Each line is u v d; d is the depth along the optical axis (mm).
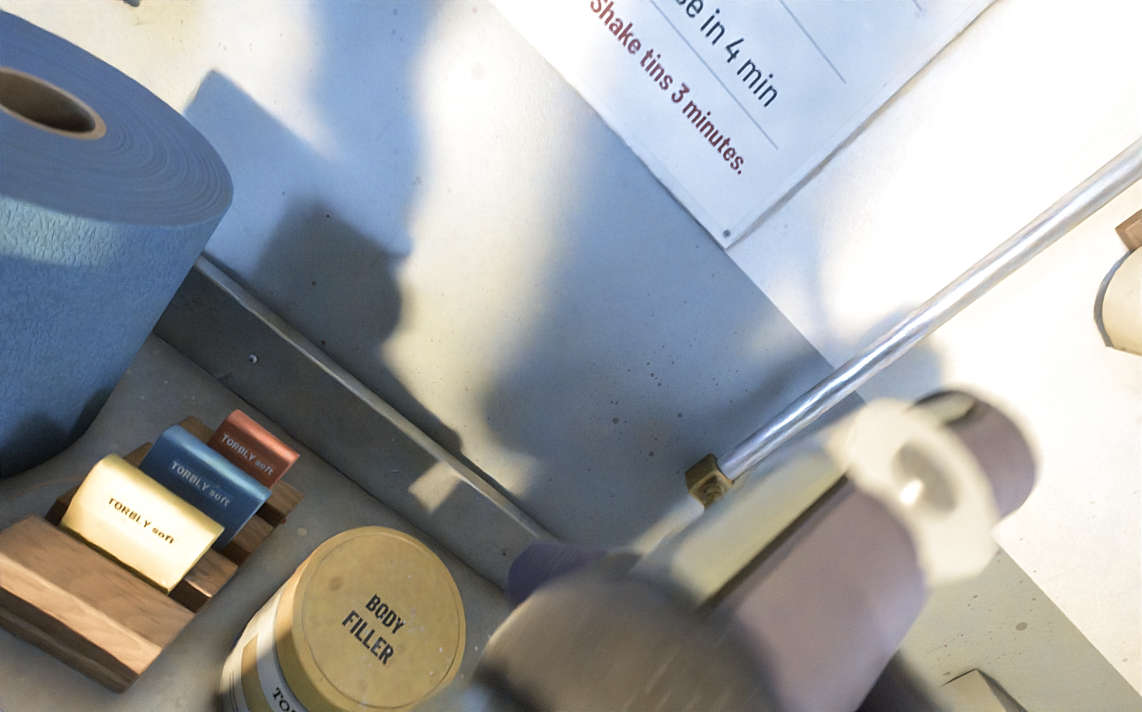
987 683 553
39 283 229
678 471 501
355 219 429
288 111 401
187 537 270
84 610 260
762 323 439
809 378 455
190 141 313
